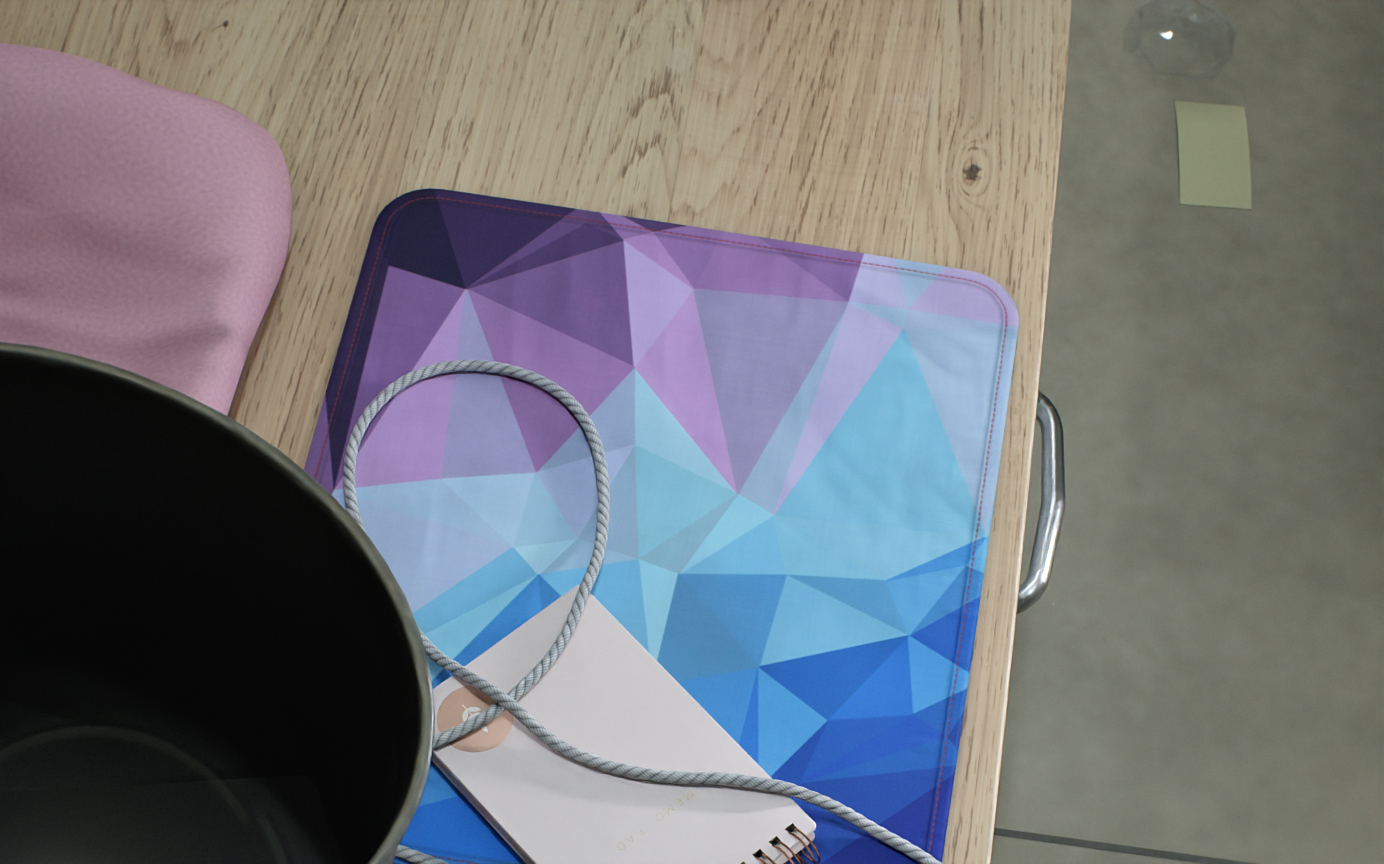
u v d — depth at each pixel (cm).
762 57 133.5
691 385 124.4
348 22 134.1
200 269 121.8
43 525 97.1
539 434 123.1
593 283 126.8
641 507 121.5
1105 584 217.5
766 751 116.3
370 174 129.9
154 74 132.5
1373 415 225.2
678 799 113.8
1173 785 209.7
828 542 120.9
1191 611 216.5
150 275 122.4
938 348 125.6
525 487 121.9
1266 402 225.5
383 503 121.4
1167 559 218.6
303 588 92.3
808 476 122.4
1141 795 209.3
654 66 133.1
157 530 95.6
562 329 125.7
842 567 120.3
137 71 132.6
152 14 134.3
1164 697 213.1
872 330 125.9
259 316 123.1
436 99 132.0
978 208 129.5
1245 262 231.8
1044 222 129.3
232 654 100.2
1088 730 211.7
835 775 115.9
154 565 97.7
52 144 121.3
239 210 122.4
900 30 134.4
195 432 89.2
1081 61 241.4
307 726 99.8
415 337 125.4
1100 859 206.9
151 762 103.1
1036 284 127.6
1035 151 131.2
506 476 122.1
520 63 133.1
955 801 115.7
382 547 120.4
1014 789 209.4
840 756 116.3
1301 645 215.3
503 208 128.7
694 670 118.0
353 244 128.0
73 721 103.8
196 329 120.7
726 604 119.4
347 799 99.3
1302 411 225.2
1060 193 234.7
